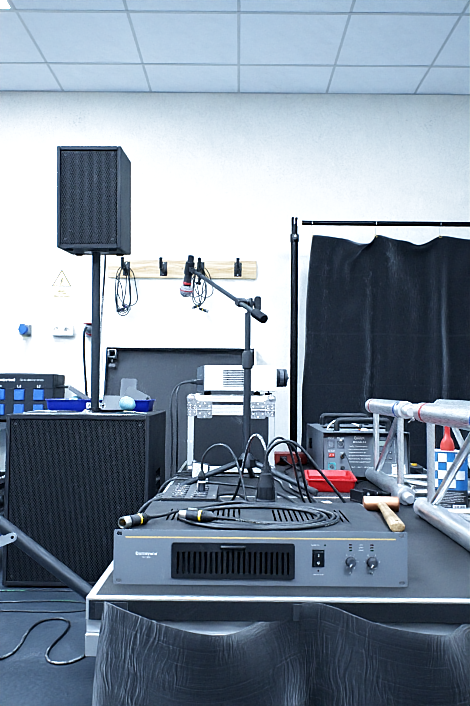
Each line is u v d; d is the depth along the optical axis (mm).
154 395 4532
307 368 4377
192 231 4676
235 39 3999
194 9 3686
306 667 1047
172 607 1056
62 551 2477
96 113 4720
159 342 4638
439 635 984
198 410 2599
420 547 1412
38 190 4693
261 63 4291
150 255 4668
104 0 3608
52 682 1684
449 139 4706
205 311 4521
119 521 1155
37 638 1977
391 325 4367
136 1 3614
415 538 1497
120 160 2660
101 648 1048
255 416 2603
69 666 1782
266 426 2604
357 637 1009
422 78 4473
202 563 1127
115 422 2501
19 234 4677
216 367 2672
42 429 2500
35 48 4127
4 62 4304
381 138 4707
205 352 4608
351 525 1193
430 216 4679
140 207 4685
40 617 2157
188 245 4671
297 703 1035
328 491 2159
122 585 1122
